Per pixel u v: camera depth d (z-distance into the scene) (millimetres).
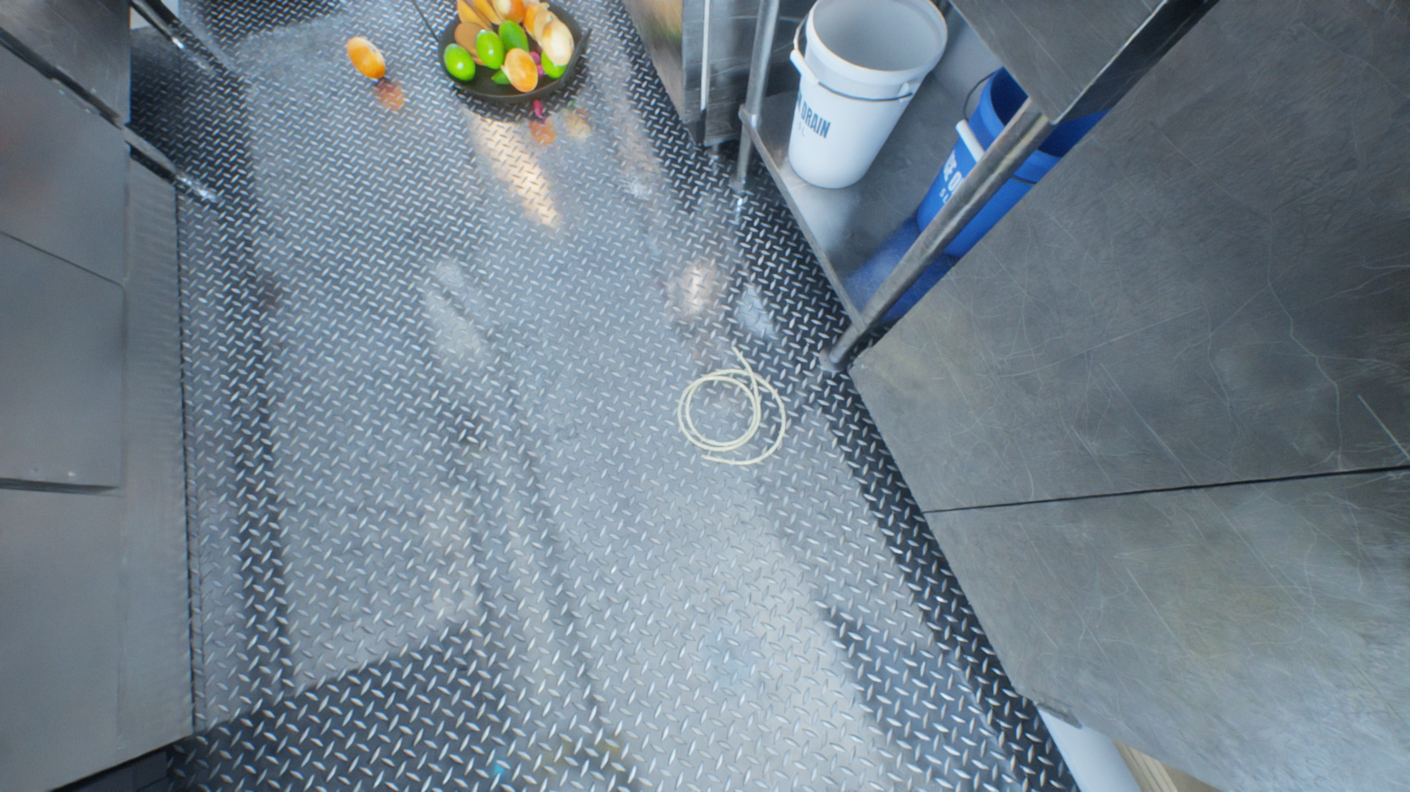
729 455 773
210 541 720
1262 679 307
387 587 701
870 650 681
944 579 714
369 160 966
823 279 886
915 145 773
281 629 681
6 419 534
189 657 665
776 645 682
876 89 561
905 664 676
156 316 799
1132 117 270
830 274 702
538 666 670
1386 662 246
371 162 964
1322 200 213
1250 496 279
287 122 997
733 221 927
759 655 678
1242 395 266
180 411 781
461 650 675
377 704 652
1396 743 254
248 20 1098
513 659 672
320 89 1029
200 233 903
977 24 343
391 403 796
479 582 705
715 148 960
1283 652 290
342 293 864
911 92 560
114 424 641
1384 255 202
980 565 568
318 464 760
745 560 720
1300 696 290
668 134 999
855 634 688
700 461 769
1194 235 261
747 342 841
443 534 727
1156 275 286
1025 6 308
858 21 631
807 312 862
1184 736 379
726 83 792
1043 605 485
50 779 471
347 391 802
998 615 568
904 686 667
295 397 797
